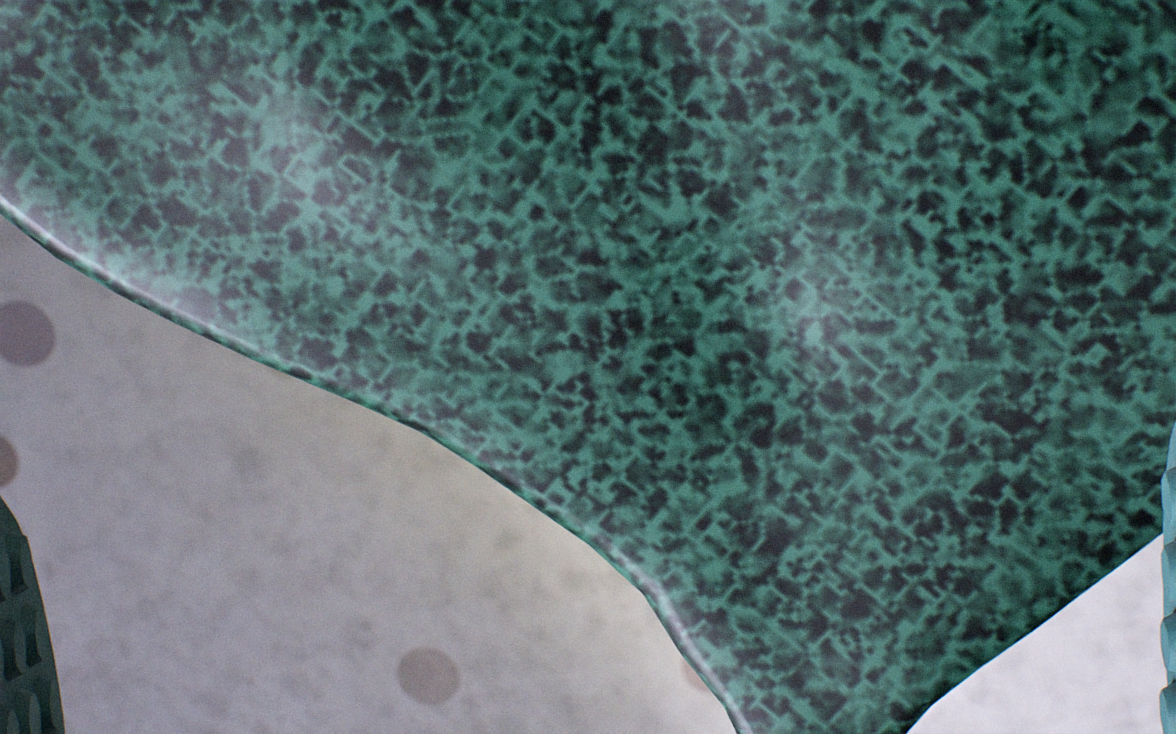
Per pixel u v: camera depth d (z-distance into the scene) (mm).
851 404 207
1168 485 138
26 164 211
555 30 201
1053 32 194
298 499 247
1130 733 241
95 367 246
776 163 202
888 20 196
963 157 199
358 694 253
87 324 244
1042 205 199
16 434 249
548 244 206
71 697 258
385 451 244
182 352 244
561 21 201
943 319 203
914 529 209
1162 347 201
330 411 243
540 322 209
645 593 216
